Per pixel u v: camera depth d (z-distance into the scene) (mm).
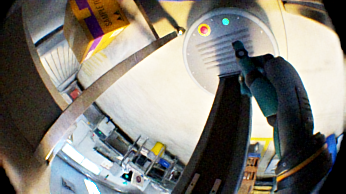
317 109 264
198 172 203
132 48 548
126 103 1899
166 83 1018
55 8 274
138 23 424
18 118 89
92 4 289
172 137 1863
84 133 3679
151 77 1070
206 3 433
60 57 841
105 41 477
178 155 2584
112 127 4075
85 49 368
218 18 307
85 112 3827
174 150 2409
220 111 315
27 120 117
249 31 275
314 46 158
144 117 1881
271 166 746
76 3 234
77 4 239
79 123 3571
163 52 803
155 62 912
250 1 303
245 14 244
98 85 268
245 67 101
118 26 400
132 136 4049
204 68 479
